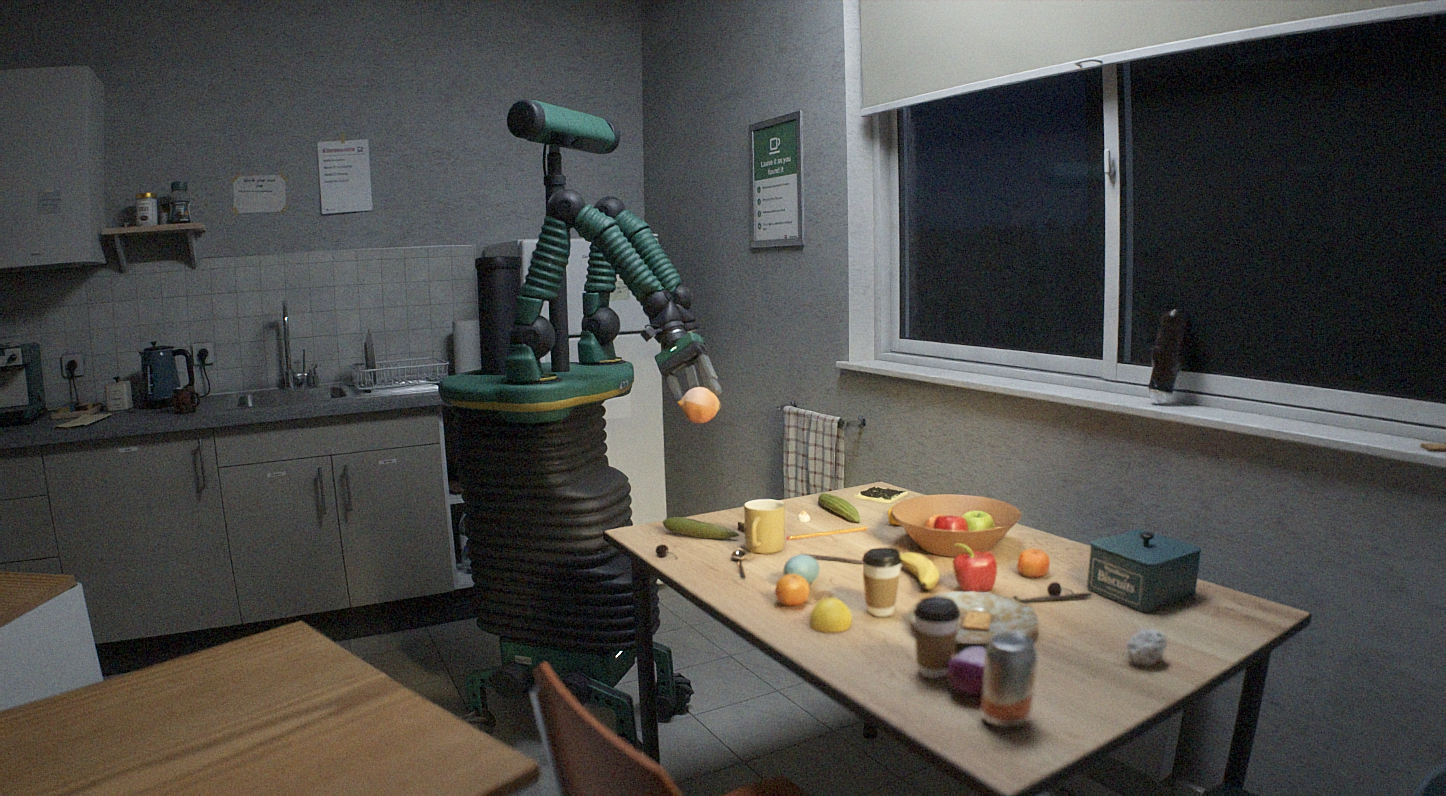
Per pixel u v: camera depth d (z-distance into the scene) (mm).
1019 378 2176
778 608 1429
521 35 3464
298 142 3066
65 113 2344
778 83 2829
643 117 3800
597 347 2307
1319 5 1302
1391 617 1271
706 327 3452
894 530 1846
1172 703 1028
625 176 3806
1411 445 1247
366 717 957
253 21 2894
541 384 1932
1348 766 1337
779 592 1426
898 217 2585
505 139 3502
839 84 2541
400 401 2842
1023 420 2051
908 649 1251
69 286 2675
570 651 2175
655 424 3349
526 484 2075
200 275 2936
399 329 3378
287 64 2993
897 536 1803
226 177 2942
